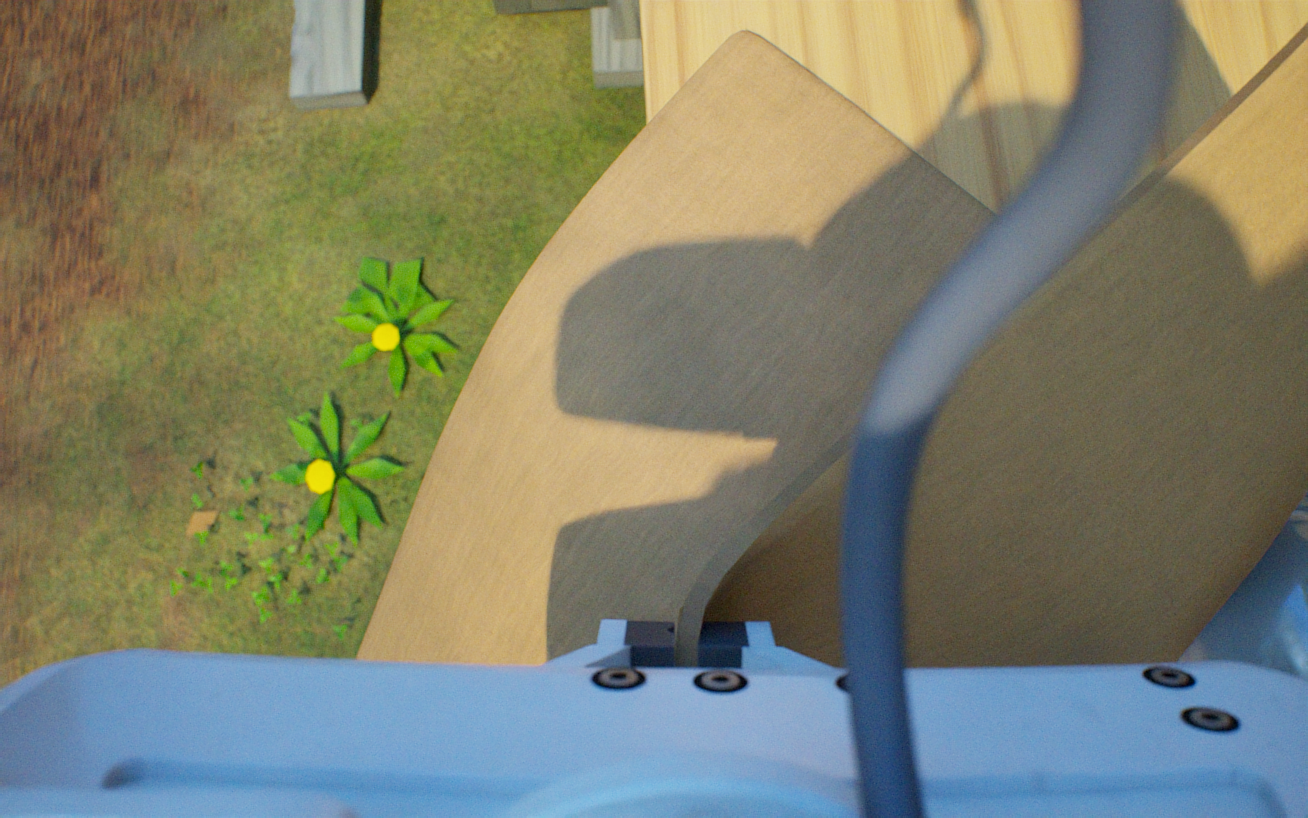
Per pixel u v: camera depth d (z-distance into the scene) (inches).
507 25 50.33
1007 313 2.91
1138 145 2.30
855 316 13.92
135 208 48.39
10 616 44.45
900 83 14.83
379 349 47.01
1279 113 7.94
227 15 50.51
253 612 44.62
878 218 14.21
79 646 44.23
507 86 49.65
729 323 13.86
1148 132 2.27
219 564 45.03
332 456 45.77
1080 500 8.66
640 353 13.89
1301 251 8.53
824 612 8.87
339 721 5.41
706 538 13.30
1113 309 7.93
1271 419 9.11
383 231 48.14
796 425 13.58
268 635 44.43
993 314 2.89
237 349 46.99
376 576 44.98
